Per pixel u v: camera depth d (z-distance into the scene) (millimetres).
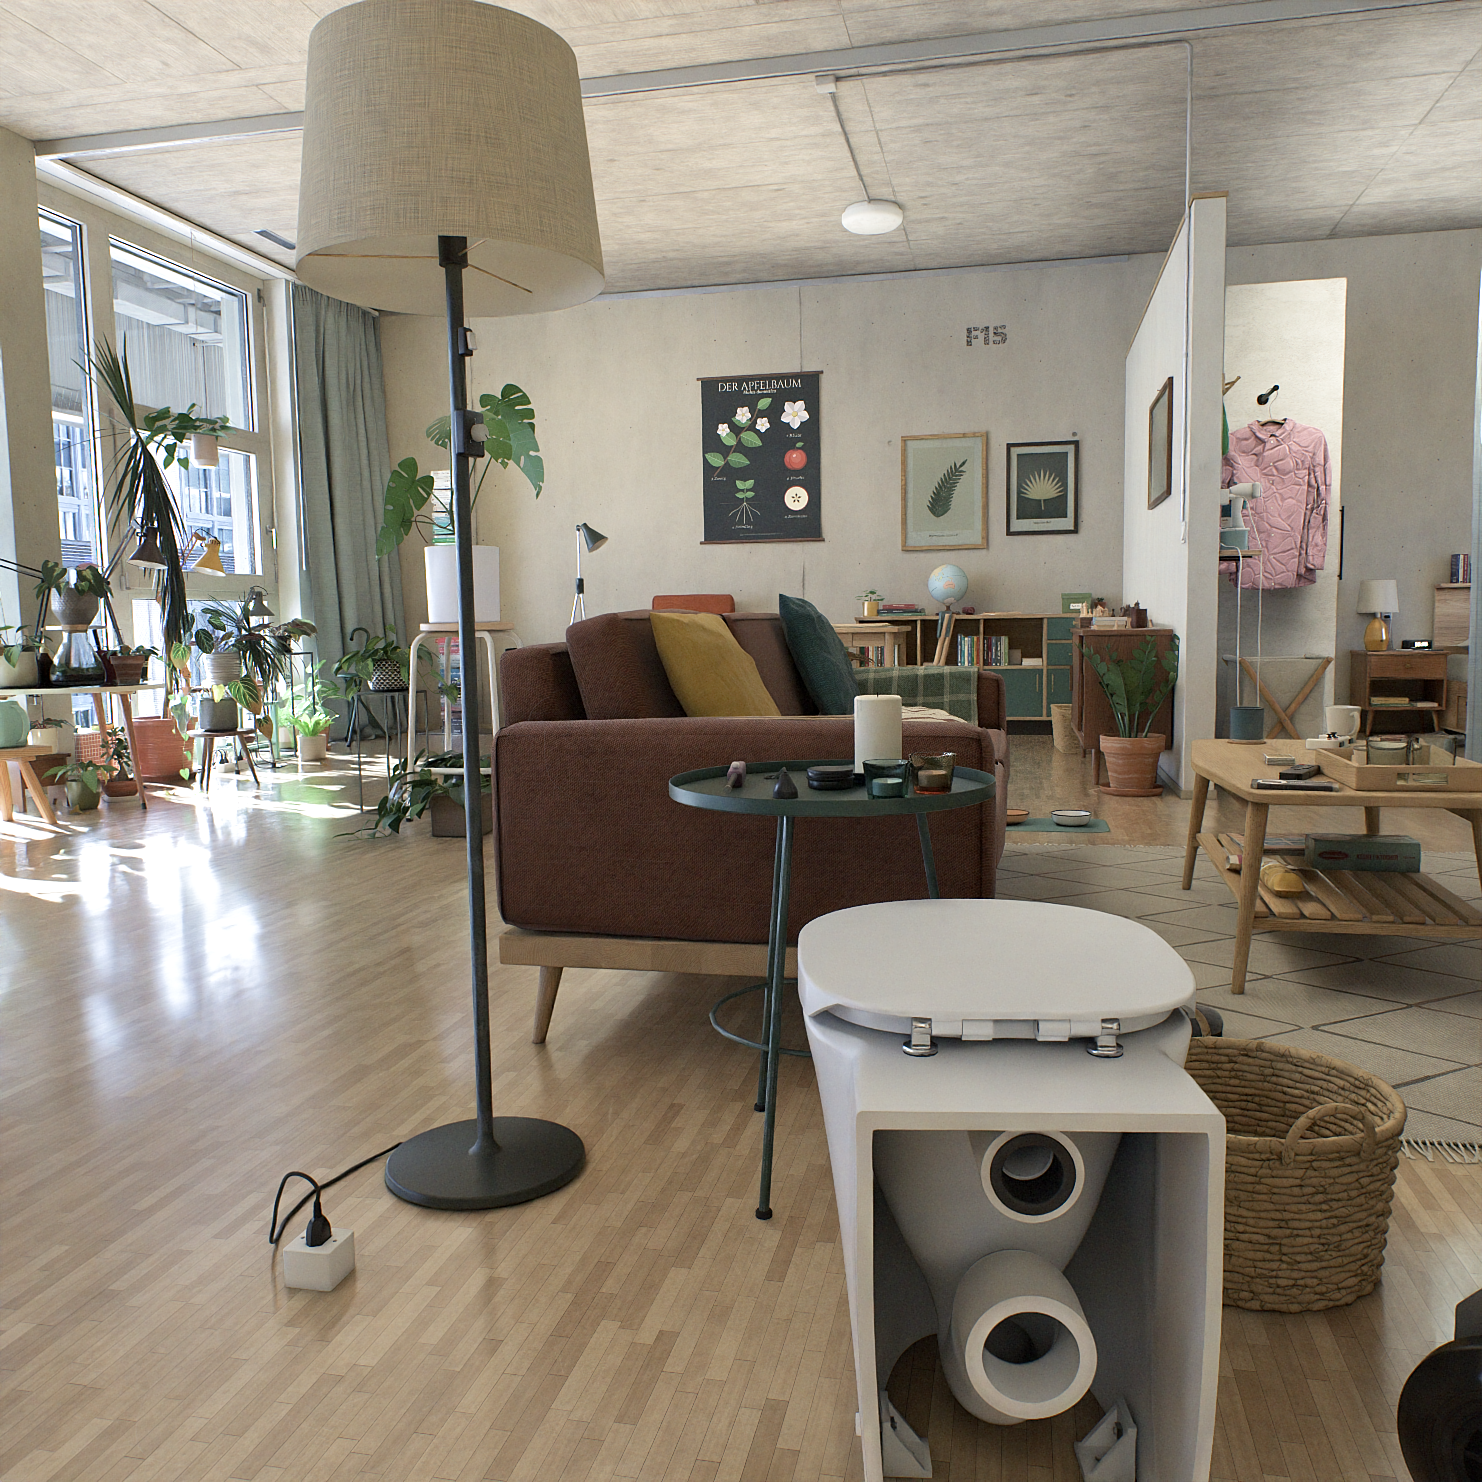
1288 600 5825
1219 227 4956
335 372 8368
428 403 9097
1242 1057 1658
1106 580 8205
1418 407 7712
